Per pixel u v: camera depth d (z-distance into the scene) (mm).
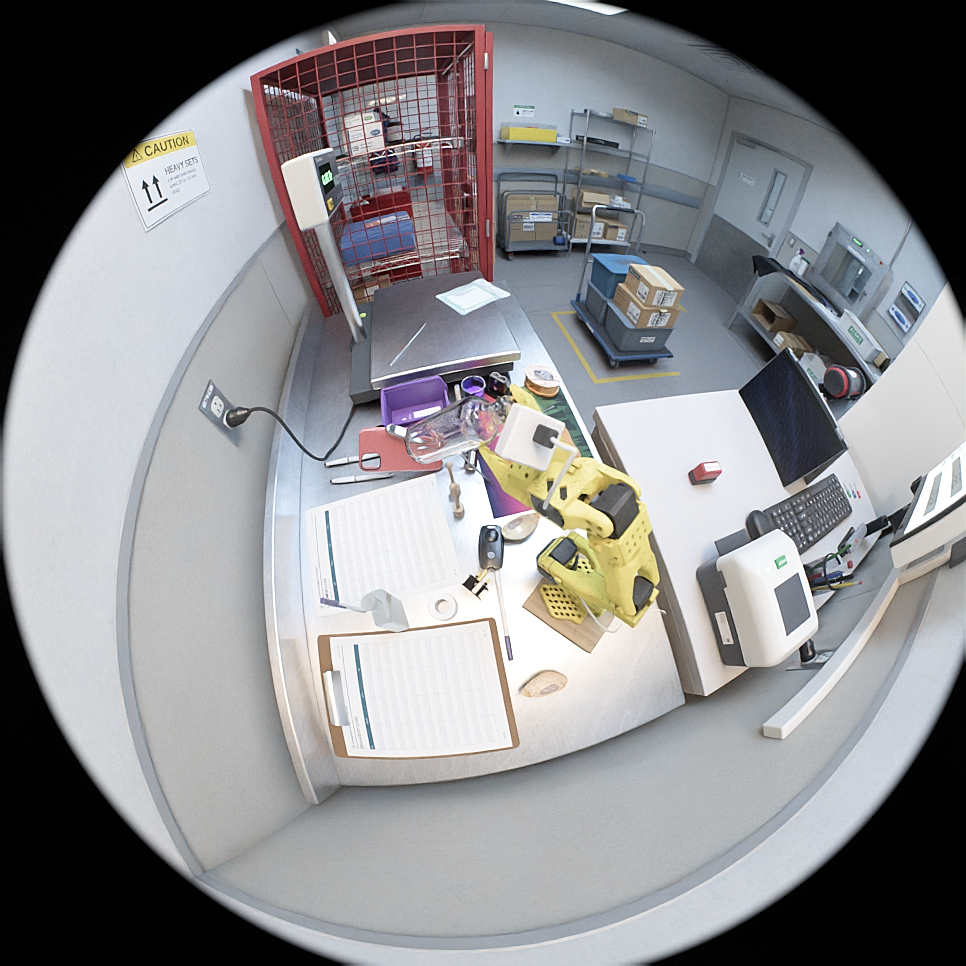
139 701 120
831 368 739
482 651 462
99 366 131
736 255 2306
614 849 153
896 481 445
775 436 591
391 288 778
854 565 471
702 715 379
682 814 167
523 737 403
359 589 504
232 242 371
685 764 263
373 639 465
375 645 460
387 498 579
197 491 328
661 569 522
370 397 657
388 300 746
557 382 661
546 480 259
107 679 90
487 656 458
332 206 358
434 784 401
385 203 957
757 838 74
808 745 144
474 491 587
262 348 552
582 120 1496
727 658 402
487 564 514
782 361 545
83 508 118
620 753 374
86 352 104
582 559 499
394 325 690
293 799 261
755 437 634
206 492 349
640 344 1761
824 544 504
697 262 2945
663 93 987
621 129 1553
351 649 455
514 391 312
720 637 423
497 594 507
